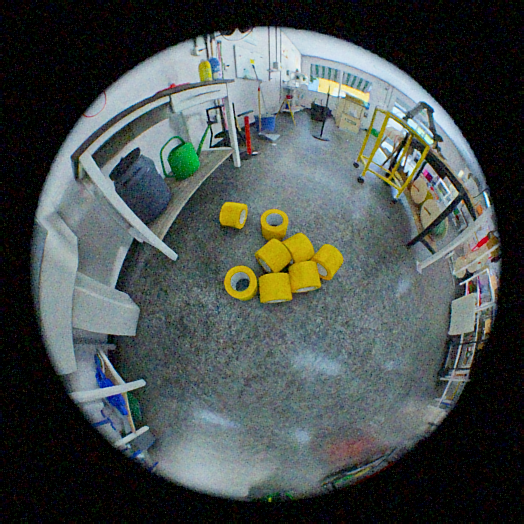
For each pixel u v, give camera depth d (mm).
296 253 615
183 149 541
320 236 783
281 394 506
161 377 497
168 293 683
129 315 531
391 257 739
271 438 356
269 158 1060
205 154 825
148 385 447
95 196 238
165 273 722
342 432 307
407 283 670
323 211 845
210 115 753
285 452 265
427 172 1654
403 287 663
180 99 178
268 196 884
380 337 573
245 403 484
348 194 914
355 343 581
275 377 545
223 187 929
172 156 529
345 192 920
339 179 976
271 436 366
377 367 502
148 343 571
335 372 534
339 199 889
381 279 691
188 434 300
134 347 543
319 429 365
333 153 1164
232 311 659
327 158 1102
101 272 460
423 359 400
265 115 1153
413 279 676
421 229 605
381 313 623
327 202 873
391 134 691
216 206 867
